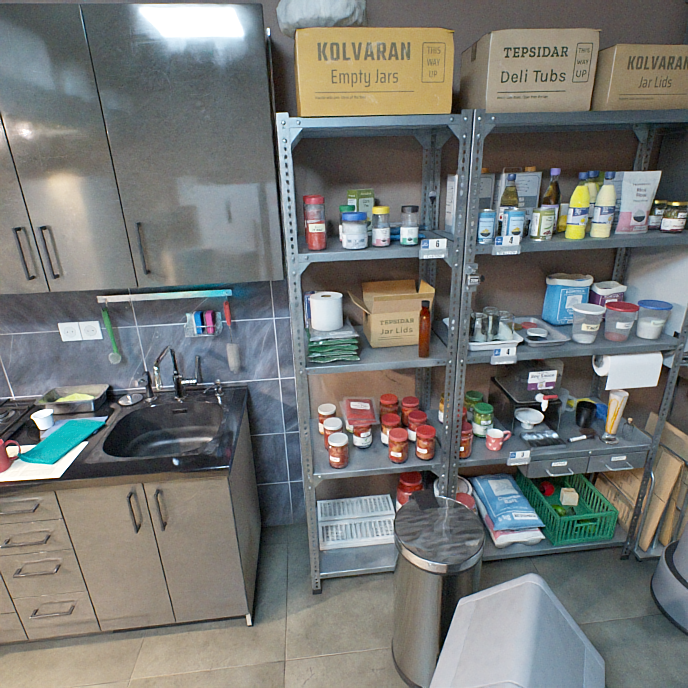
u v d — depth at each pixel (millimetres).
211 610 1804
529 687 890
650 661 1716
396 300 1692
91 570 1668
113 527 1608
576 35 1377
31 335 1920
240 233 1537
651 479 2008
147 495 1573
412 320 1755
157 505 1552
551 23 1701
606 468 1936
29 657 1800
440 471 1849
